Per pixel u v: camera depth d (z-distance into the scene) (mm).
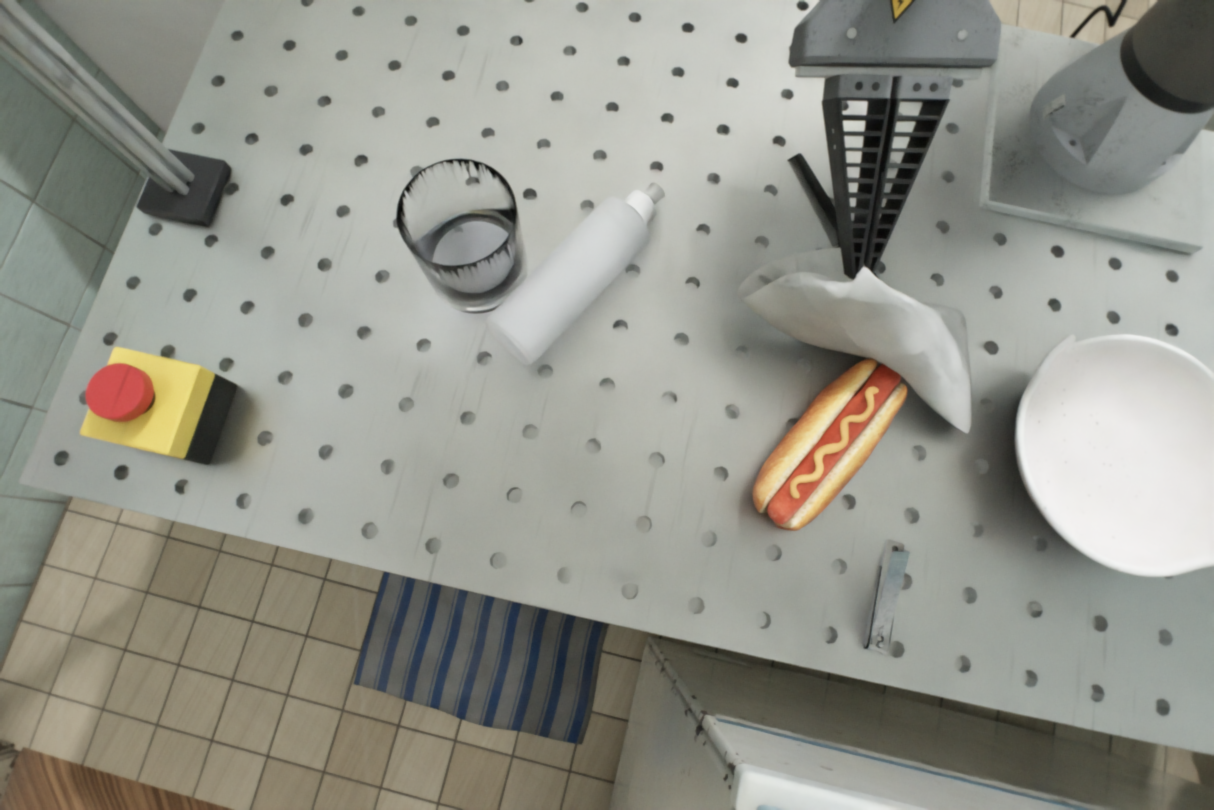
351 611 1150
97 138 1073
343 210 559
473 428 510
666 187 560
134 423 452
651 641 1016
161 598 1151
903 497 501
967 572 489
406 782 1088
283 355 521
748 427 512
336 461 502
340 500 496
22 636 1133
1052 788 565
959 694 469
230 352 521
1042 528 497
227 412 508
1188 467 490
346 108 574
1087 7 1473
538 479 501
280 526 491
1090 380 507
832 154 399
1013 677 472
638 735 883
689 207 555
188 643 1134
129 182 1155
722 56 591
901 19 350
